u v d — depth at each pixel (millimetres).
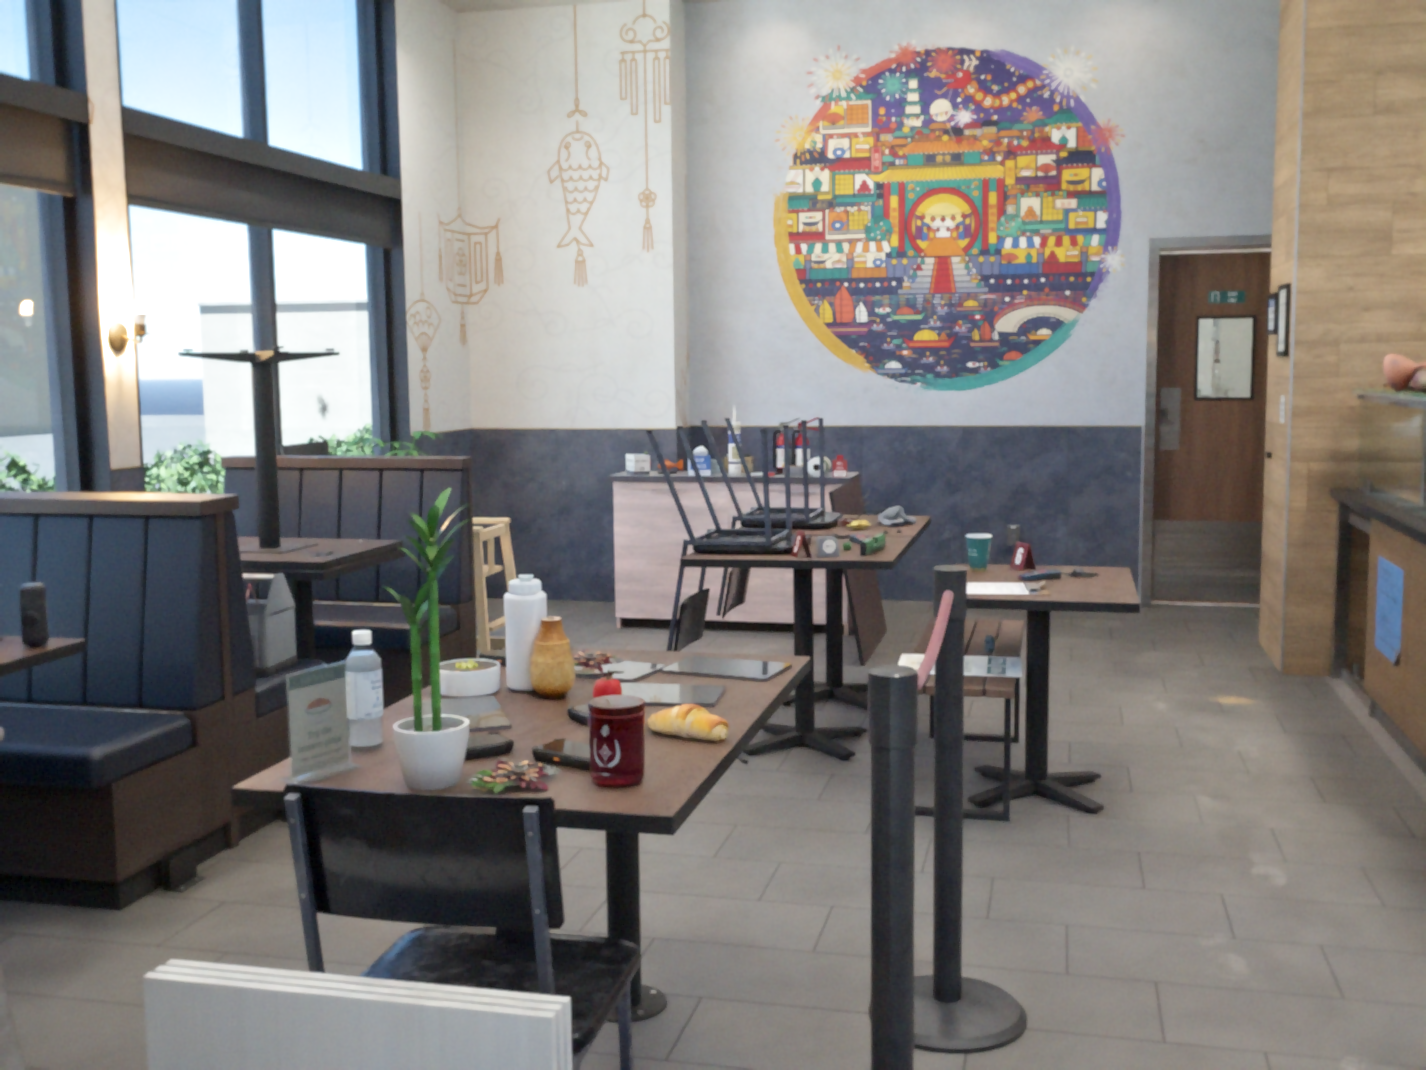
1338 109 6269
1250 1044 3041
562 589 8841
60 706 4245
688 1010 3222
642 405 8603
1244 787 4856
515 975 2344
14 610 4290
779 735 5411
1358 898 3854
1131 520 8345
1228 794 4779
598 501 8723
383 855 2065
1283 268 6711
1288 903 3822
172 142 5862
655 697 2938
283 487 6139
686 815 2269
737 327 8773
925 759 5232
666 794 2301
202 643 4167
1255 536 8342
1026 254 8328
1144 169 8128
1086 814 4582
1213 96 8003
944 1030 3051
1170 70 8039
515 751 2567
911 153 8416
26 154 5128
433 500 5976
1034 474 8444
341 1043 1931
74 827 3824
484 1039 1881
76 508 4236
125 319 5599
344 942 3625
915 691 2041
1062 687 6361
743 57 8583
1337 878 4002
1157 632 7620
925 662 2555
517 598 3006
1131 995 3278
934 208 8421
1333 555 6475
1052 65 8181
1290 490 6487
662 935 3646
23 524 4296
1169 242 8125
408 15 7945
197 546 4158
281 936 3668
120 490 5567
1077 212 8237
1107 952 3516
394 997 1917
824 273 8612
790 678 3137
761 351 8754
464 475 5965
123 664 4198
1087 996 3275
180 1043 1991
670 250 8459
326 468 6102
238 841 4365
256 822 4498
